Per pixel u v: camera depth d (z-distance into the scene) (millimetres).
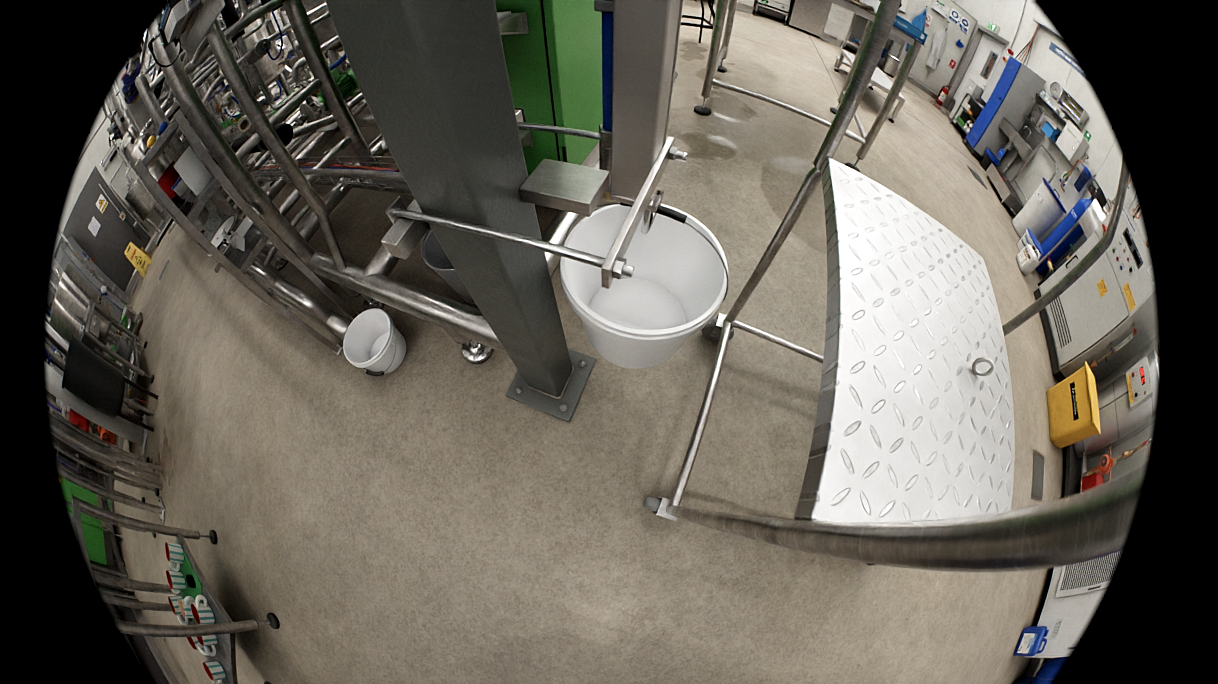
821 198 1320
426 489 859
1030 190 1312
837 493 221
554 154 771
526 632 707
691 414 944
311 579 704
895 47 2633
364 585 725
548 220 1231
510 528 825
